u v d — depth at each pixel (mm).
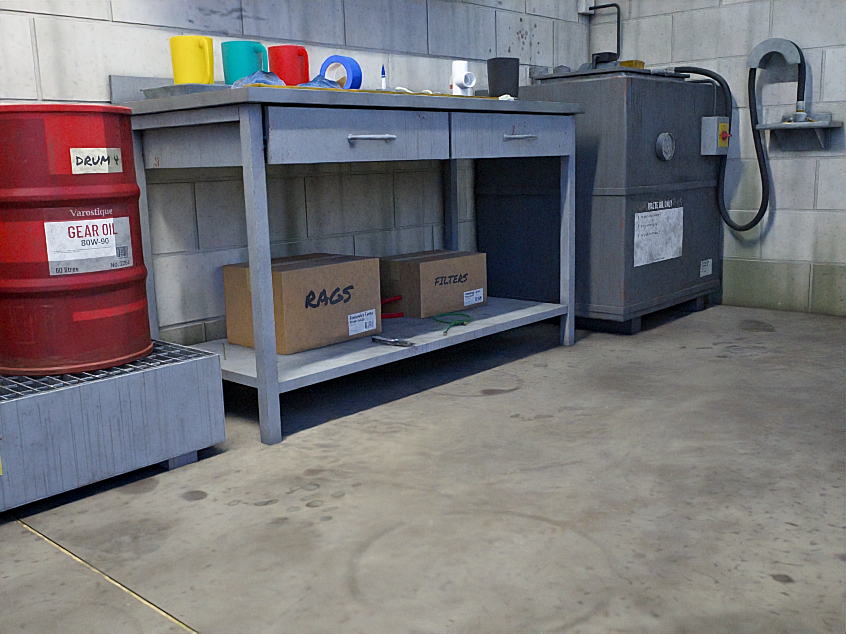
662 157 3324
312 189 2994
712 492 1794
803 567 1462
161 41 2506
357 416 2398
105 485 1933
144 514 1766
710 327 3461
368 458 2058
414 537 1622
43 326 1889
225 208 2732
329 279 2574
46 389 1830
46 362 1904
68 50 2305
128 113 1991
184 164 2301
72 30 2307
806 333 3298
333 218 3081
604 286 3295
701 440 2117
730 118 3688
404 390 2653
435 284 3021
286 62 2548
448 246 3529
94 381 1852
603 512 1710
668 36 3942
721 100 3725
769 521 1646
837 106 3502
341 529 1666
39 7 2236
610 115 3164
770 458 1980
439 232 3526
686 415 2320
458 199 3596
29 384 1889
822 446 2050
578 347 3173
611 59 3915
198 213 2660
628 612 1335
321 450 2125
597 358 2994
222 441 2113
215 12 2631
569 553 1538
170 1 2514
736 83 3765
